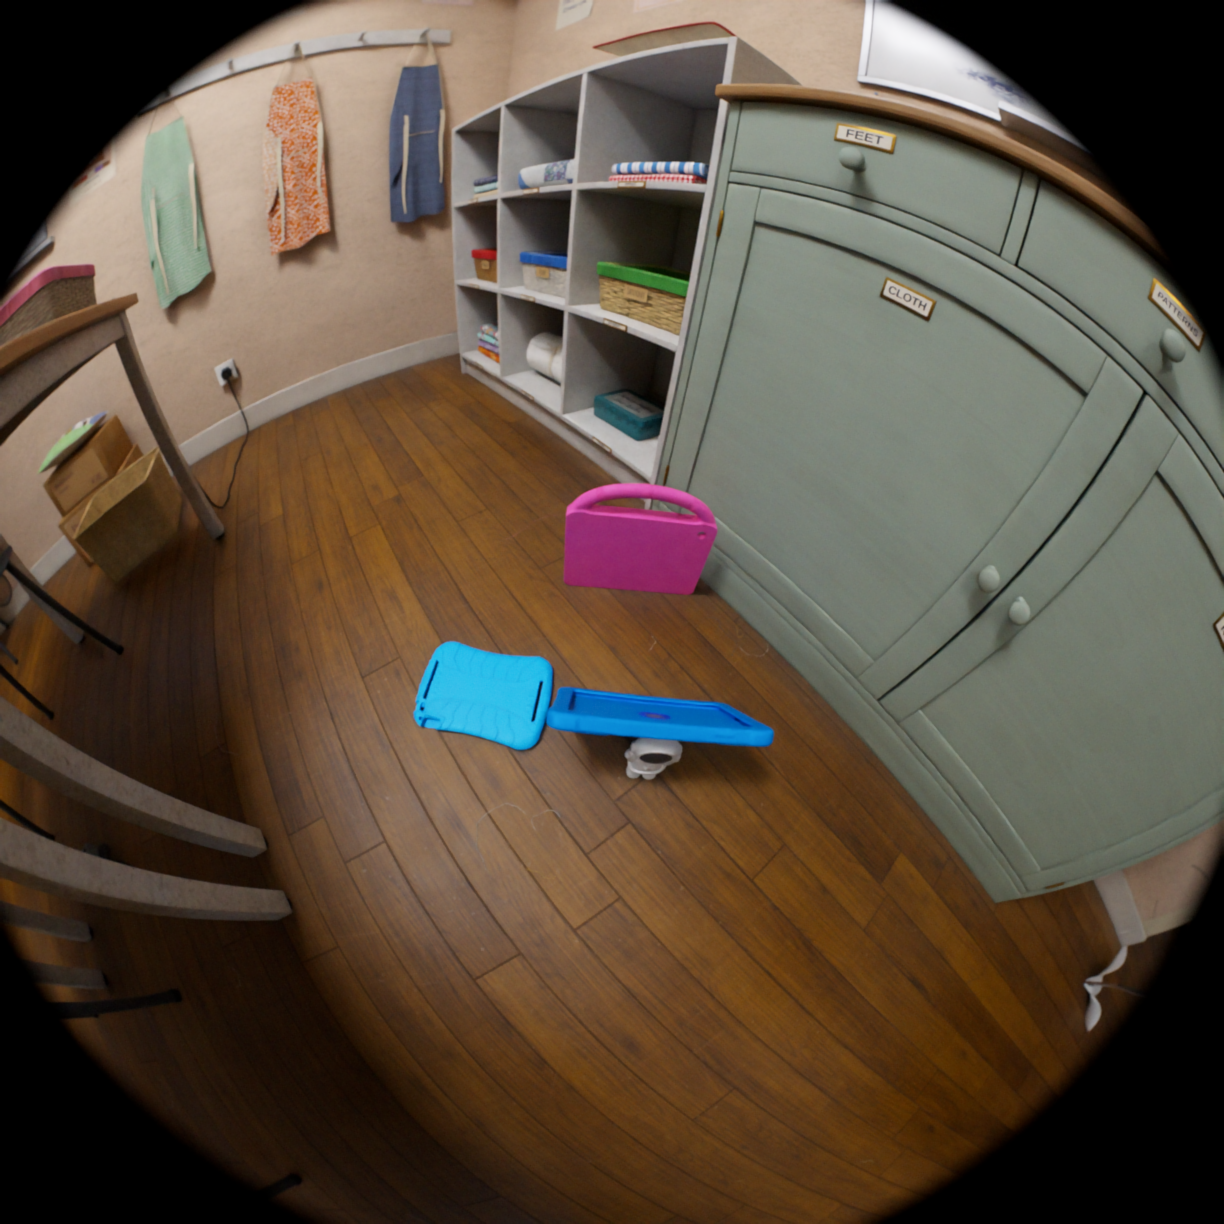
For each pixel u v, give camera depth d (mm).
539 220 827
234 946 311
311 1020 279
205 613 671
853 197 231
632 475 968
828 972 388
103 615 605
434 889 455
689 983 396
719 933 443
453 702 619
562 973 402
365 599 740
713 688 689
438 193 930
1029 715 331
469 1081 274
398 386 1372
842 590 566
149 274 429
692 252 765
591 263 725
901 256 242
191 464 1057
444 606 746
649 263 799
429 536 856
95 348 204
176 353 733
